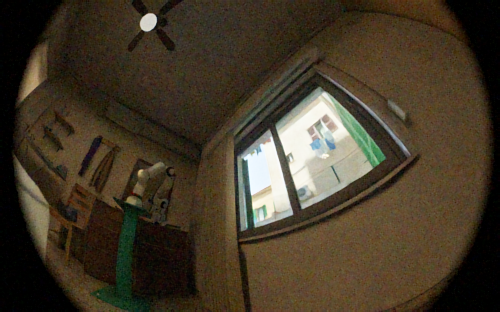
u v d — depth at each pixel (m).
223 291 0.608
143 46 1.272
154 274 0.717
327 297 0.318
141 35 0.957
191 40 1.427
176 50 1.479
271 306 0.450
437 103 0.235
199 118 2.380
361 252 0.361
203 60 1.676
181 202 1.904
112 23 0.744
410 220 0.252
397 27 0.437
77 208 0.574
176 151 2.353
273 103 1.445
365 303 0.168
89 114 1.188
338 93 0.929
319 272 0.442
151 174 1.123
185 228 1.678
